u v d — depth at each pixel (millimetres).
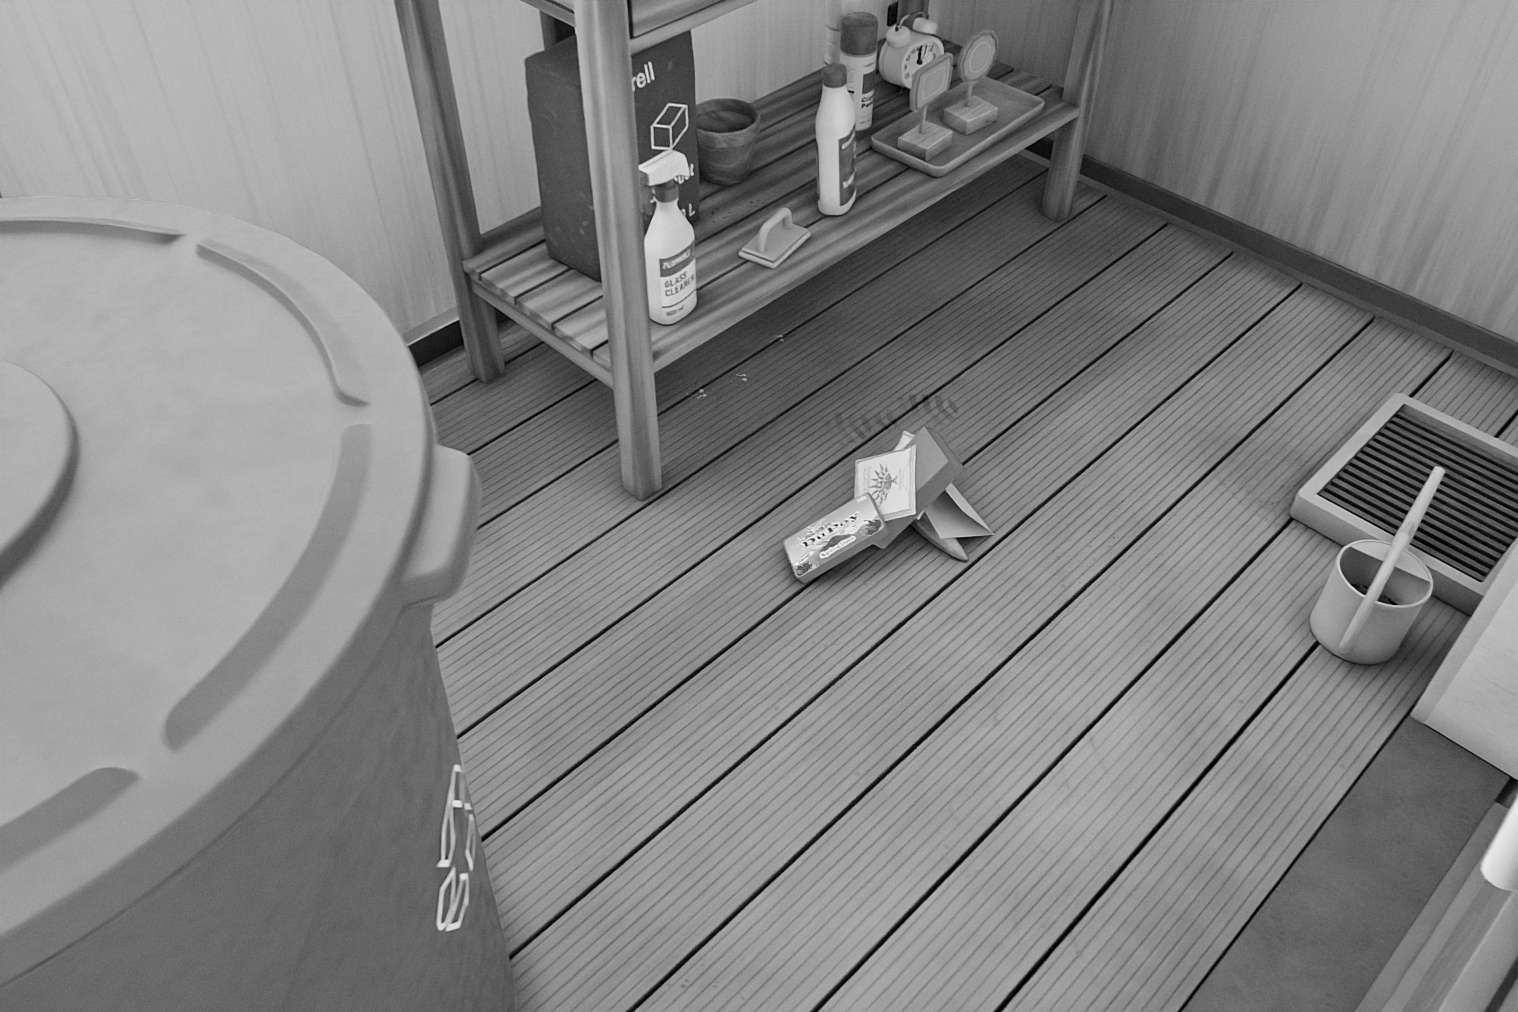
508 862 1534
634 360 1776
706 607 1818
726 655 1757
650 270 1815
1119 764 1632
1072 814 1581
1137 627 1792
